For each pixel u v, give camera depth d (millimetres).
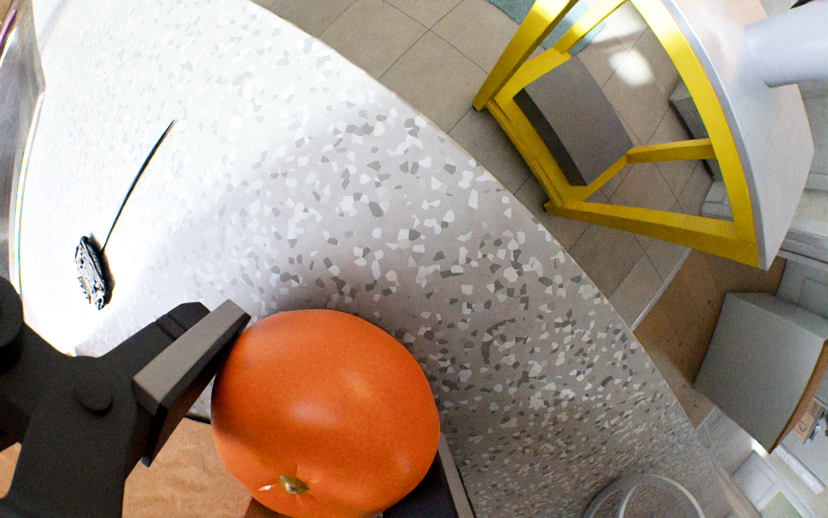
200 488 56
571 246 981
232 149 62
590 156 678
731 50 130
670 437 82
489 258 66
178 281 70
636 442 81
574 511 91
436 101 893
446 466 57
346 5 816
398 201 64
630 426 79
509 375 73
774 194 159
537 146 774
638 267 991
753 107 141
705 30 130
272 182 64
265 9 54
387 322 70
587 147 674
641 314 1031
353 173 63
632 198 937
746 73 133
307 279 68
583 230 968
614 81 845
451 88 883
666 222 382
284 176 63
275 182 64
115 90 57
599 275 1001
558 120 663
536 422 77
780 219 164
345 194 64
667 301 1021
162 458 59
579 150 677
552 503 88
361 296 69
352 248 67
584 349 71
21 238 70
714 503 126
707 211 884
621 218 515
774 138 144
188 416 81
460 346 71
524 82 736
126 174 63
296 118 61
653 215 427
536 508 89
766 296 915
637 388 75
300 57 57
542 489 85
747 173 166
